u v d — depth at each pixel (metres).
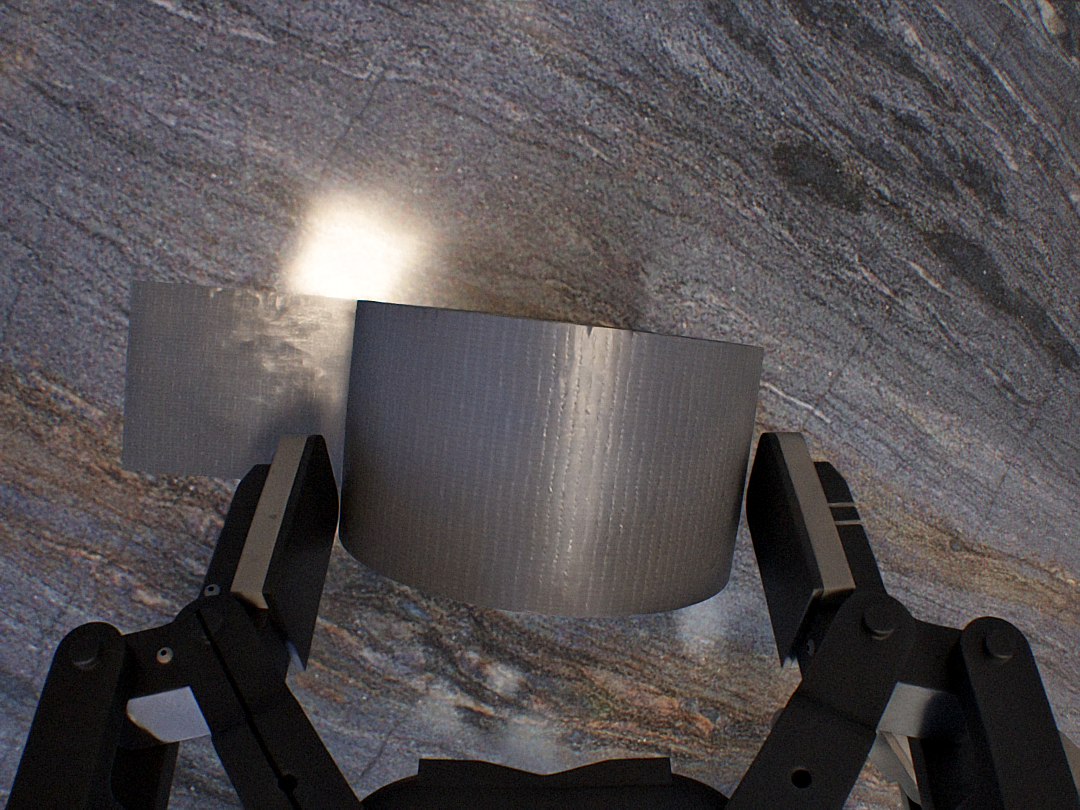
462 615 0.203
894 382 0.229
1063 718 0.282
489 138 0.187
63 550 0.173
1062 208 0.241
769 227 0.210
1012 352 0.241
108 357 0.171
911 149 0.220
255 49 0.169
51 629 0.174
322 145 0.177
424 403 0.124
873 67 0.213
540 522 0.120
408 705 0.202
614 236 0.199
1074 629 0.274
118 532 0.177
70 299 0.166
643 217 0.201
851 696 0.095
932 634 0.107
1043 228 0.239
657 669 0.221
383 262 0.185
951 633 0.107
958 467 0.241
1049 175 0.238
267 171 0.175
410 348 0.125
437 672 0.203
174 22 0.163
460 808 0.086
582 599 0.123
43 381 0.167
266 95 0.172
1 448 0.166
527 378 0.118
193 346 0.176
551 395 0.118
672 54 0.196
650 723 0.223
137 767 0.104
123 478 0.175
